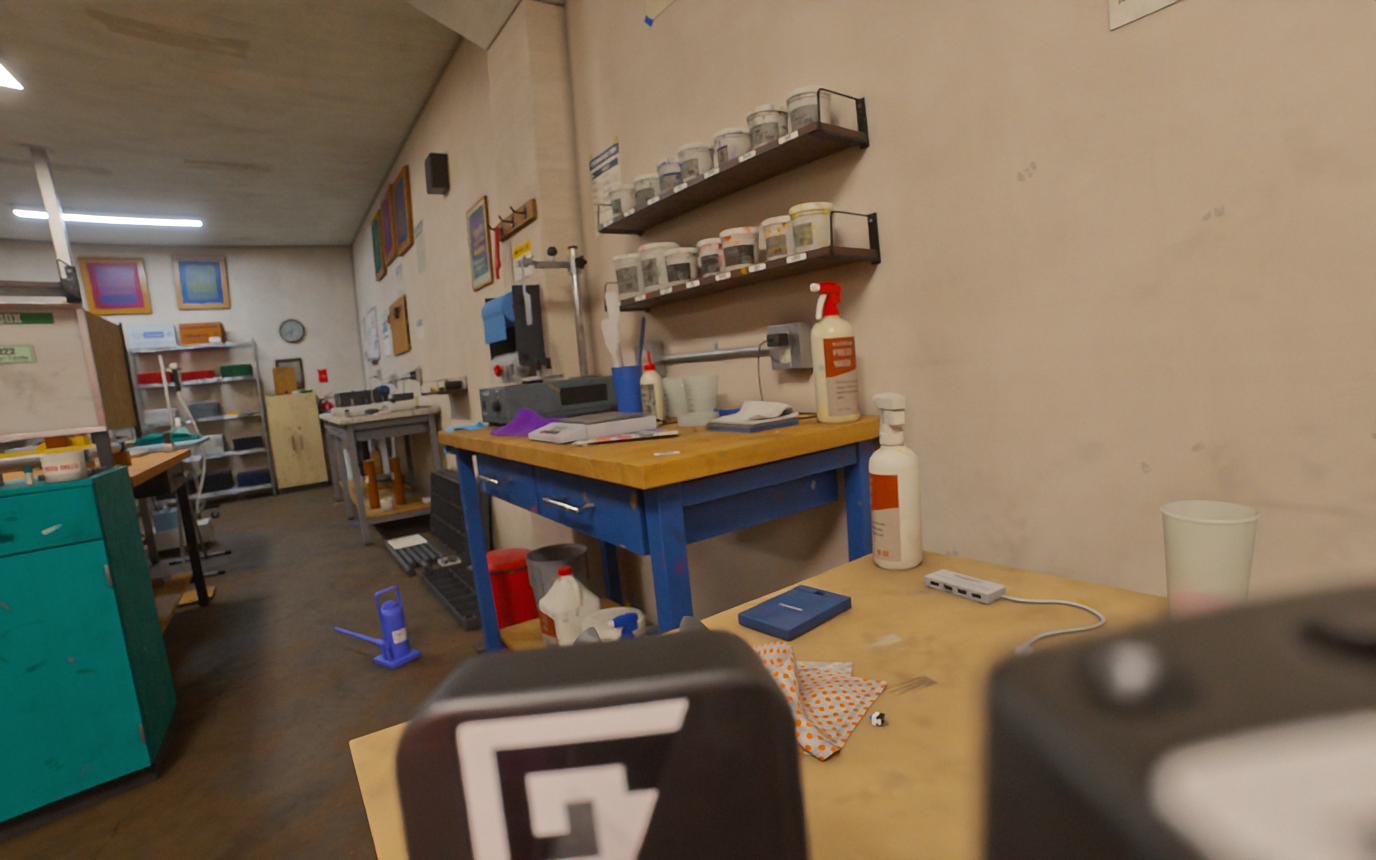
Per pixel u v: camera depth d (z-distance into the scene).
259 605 3.018
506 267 2.502
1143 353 0.885
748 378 1.643
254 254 6.806
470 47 3.077
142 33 2.788
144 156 4.081
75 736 1.475
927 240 1.163
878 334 1.291
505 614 2.272
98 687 1.495
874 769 0.431
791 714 0.079
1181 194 0.812
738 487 1.085
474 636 2.514
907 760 0.436
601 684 0.077
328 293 7.325
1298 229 0.719
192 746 1.757
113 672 1.511
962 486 1.178
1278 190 0.729
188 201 5.054
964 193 1.084
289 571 3.615
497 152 2.451
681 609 1.017
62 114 3.460
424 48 3.217
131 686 1.533
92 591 1.482
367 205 5.945
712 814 0.077
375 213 5.814
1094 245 0.919
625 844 0.075
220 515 5.712
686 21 1.635
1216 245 0.788
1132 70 0.834
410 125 4.215
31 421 1.657
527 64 2.126
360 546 4.130
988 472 1.129
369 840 1.333
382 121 4.073
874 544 0.858
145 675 1.633
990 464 1.124
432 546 3.865
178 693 2.103
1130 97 0.842
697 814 0.076
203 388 6.559
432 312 4.269
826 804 0.400
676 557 1.008
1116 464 0.939
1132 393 0.906
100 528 1.488
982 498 1.146
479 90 3.025
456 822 0.073
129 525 1.727
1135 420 0.907
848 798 0.403
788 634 0.656
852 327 1.242
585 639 0.259
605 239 2.148
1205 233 0.796
